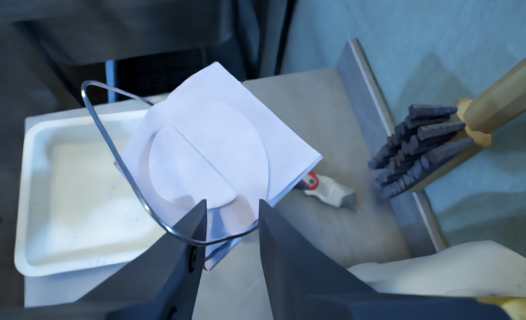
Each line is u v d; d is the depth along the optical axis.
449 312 0.050
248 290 0.365
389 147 0.286
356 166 0.433
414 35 0.331
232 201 0.134
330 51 0.534
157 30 0.648
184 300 0.091
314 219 0.402
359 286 0.074
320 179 0.407
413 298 0.055
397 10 0.349
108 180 0.392
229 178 0.135
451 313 0.050
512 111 0.190
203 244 0.092
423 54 0.325
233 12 0.680
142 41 0.666
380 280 0.183
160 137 0.139
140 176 0.144
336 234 0.397
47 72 0.632
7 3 0.471
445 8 0.285
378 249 0.395
